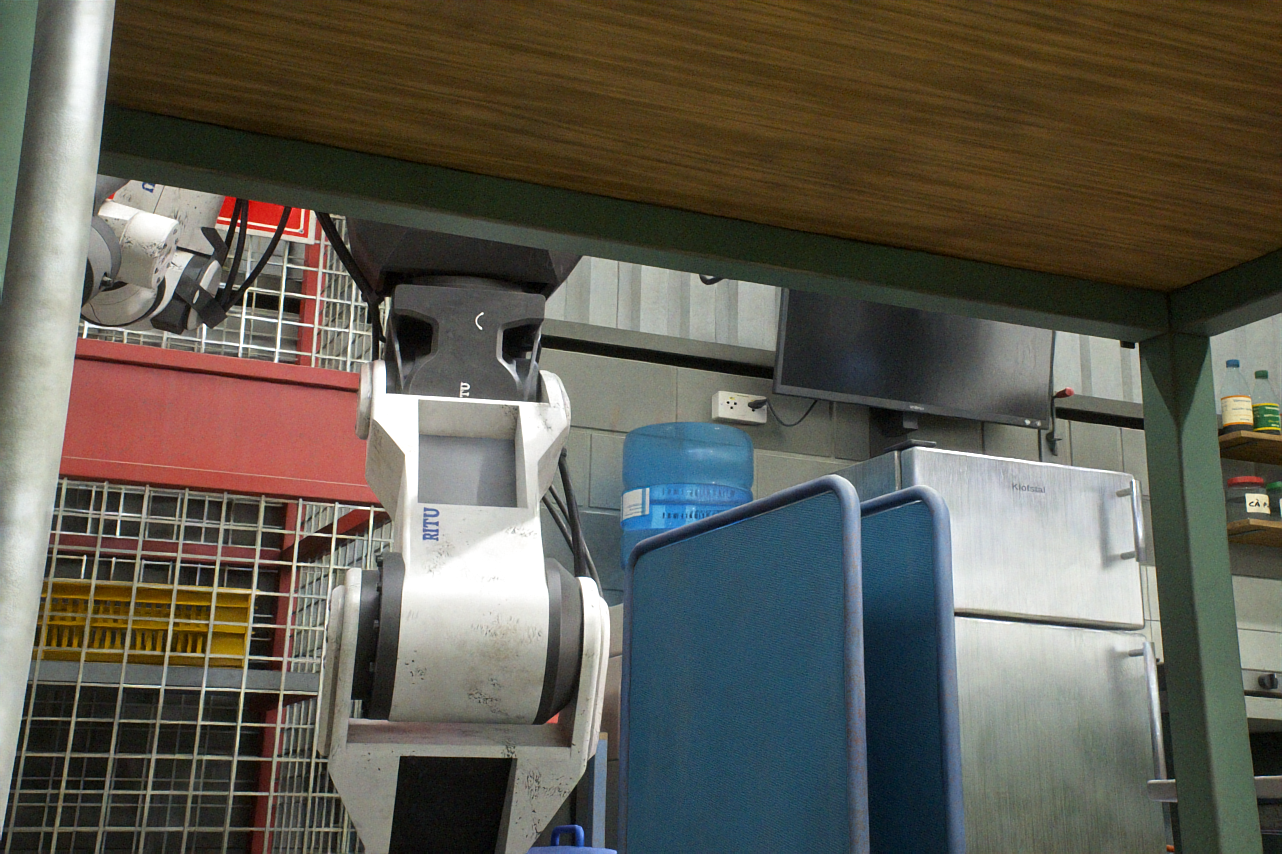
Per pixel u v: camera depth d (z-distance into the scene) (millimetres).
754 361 4107
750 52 919
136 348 2447
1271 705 3739
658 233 1121
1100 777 3455
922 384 4122
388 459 1458
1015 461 3592
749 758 2197
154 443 2432
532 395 1588
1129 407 4528
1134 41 905
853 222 1155
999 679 3425
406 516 1361
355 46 921
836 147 1036
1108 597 3588
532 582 1308
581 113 995
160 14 894
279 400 2521
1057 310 1238
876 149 1038
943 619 2075
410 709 1293
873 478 3612
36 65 473
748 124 1006
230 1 878
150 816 3291
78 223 460
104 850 3249
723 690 2285
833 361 4032
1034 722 3430
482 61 934
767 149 1040
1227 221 1148
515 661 1281
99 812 3258
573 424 3866
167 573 3422
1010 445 4340
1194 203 1118
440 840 1390
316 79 960
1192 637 1208
